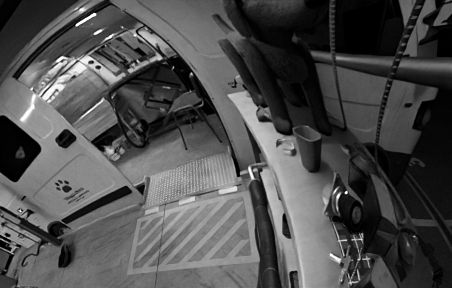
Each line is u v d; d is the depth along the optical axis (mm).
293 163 274
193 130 1784
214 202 1309
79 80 1646
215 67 538
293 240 267
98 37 813
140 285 1510
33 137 1257
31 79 1169
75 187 1876
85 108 2175
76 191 1937
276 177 301
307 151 199
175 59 1017
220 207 1262
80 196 2015
